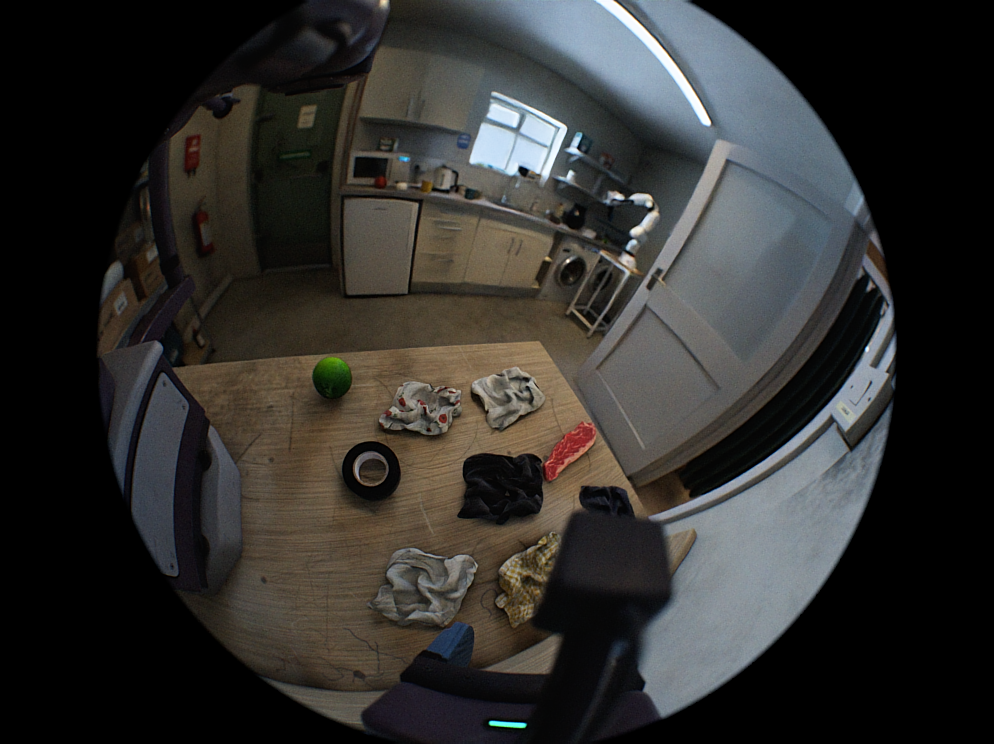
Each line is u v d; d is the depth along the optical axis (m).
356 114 0.957
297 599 0.080
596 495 0.275
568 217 2.006
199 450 0.088
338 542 0.150
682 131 1.064
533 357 0.460
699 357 0.885
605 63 0.683
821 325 0.277
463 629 0.070
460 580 0.161
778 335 0.486
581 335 2.381
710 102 0.450
